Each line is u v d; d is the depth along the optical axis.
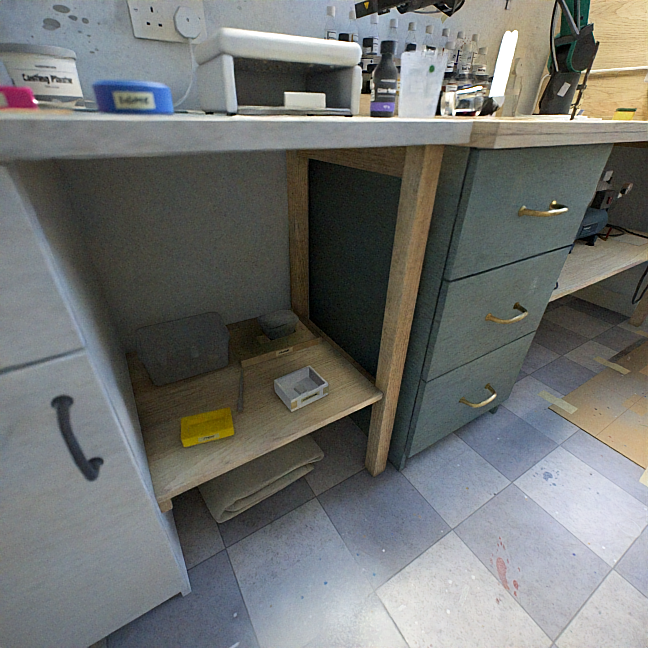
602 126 0.641
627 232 1.571
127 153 0.310
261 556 0.799
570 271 1.167
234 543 0.822
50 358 0.369
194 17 0.696
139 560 0.578
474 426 1.143
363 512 0.890
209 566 0.780
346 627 0.691
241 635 0.678
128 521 0.525
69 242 0.499
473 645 0.671
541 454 1.053
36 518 0.440
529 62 1.268
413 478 0.976
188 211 0.886
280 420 0.738
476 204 0.592
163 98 0.384
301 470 0.968
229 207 0.936
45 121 0.273
